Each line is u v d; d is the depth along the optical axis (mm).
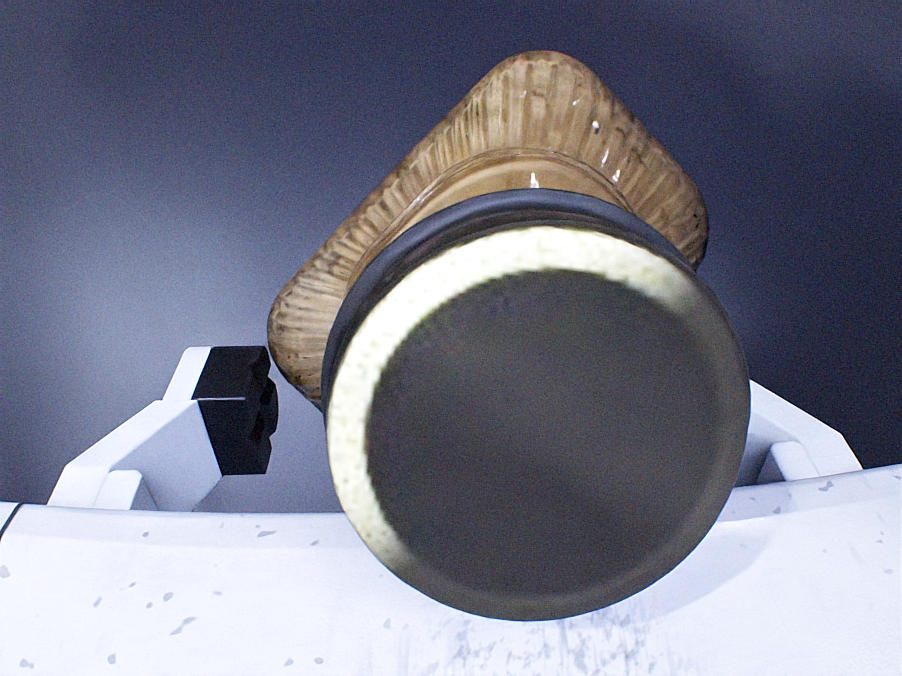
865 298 425
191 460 103
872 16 481
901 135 456
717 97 450
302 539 69
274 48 443
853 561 62
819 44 468
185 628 59
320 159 427
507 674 55
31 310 399
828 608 58
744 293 421
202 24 446
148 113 430
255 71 439
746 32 465
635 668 55
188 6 449
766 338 415
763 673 53
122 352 396
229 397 103
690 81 452
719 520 69
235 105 433
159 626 59
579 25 457
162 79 436
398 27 450
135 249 410
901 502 68
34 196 415
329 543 68
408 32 449
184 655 56
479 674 55
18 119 427
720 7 469
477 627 60
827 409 407
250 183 422
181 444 100
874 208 440
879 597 58
